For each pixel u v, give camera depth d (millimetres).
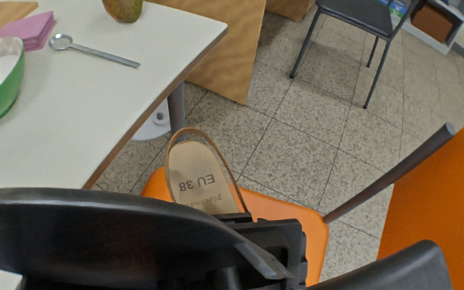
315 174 1146
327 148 1224
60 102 311
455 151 270
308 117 1313
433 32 1885
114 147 289
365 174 1166
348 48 1692
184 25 413
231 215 187
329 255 958
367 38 1813
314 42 1673
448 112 1495
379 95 1469
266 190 1089
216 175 301
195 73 1286
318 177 1139
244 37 1008
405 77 1616
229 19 973
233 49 1078
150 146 1150
